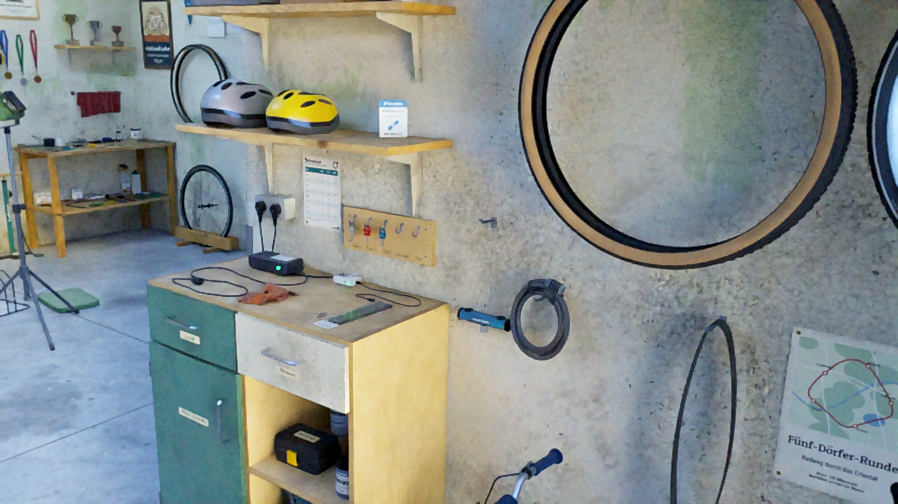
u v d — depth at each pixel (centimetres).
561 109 183.7
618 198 179.5
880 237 148.7
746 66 157.1
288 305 209.6
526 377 204.3
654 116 170.5
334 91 226.0
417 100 208.6
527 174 192.7
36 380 371.3
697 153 166.4
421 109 208.4
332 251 239.4
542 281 190.1
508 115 192.6
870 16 142.9
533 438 207.0
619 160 177.5
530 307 199.4
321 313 203.5
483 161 199.7
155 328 230.5
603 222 177.0
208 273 238.3
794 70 151.8
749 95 157.8
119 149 610.3
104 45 643.3
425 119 208.3
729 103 160.3
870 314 152.1
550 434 203.4
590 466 197.9
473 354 213.7
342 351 183.6
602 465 195.8
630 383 186.3
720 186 164.7
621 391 188.2
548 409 202.4
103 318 458.9
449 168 206.4
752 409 170.0
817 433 162.1
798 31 150.3
